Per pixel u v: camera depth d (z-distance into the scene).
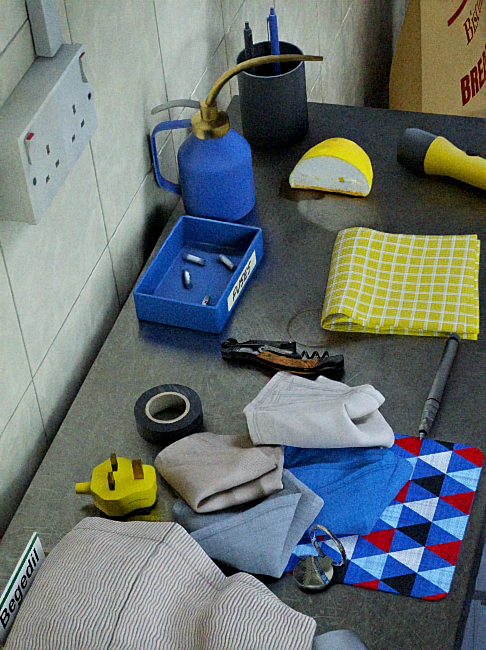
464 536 1.277
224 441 1.370
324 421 1.320
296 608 1.235
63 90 1.284
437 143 1.633
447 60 2.362
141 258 1.632
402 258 1.544
